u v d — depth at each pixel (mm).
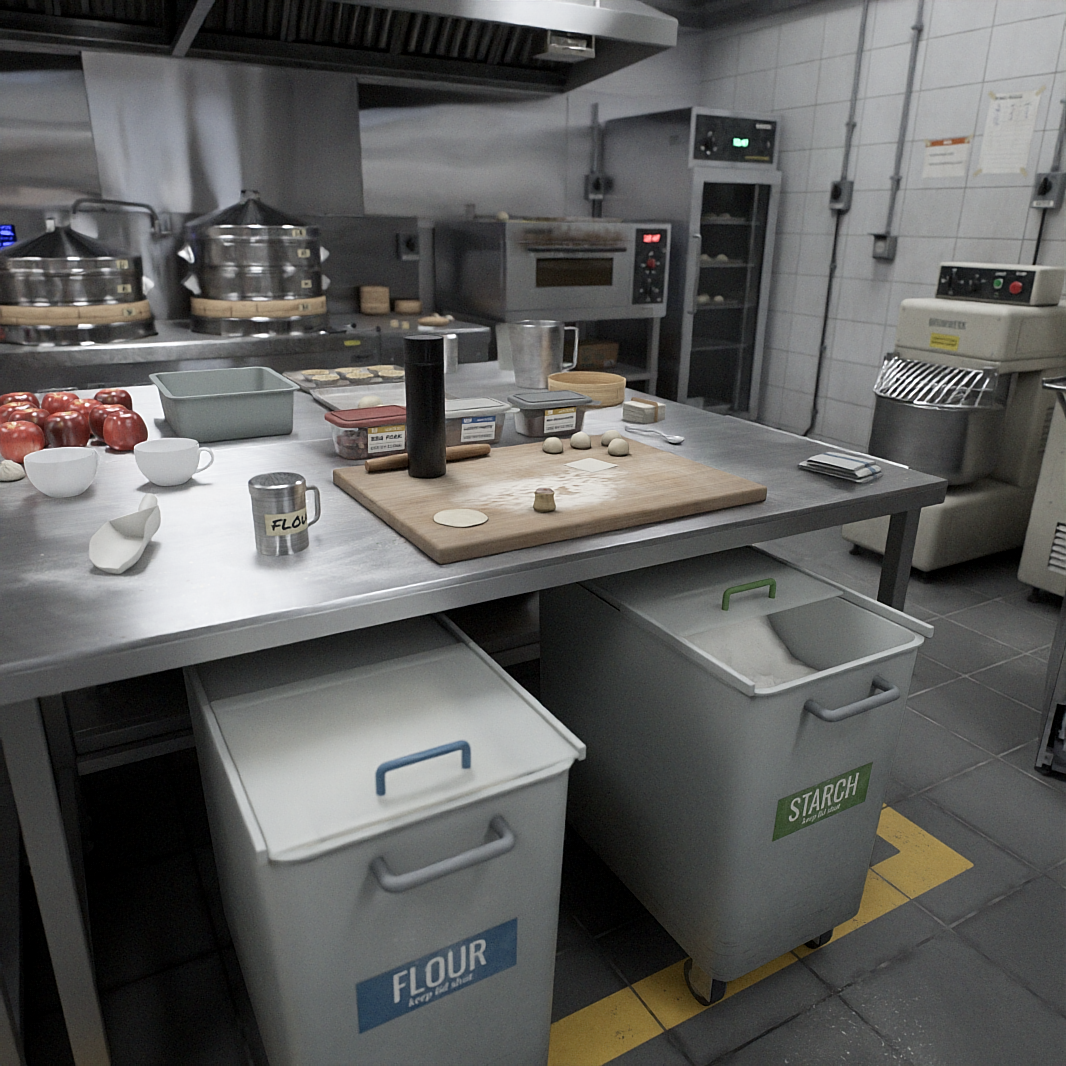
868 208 4069
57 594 1041
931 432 3018
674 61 4781
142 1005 1427
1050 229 3366
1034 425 3165
